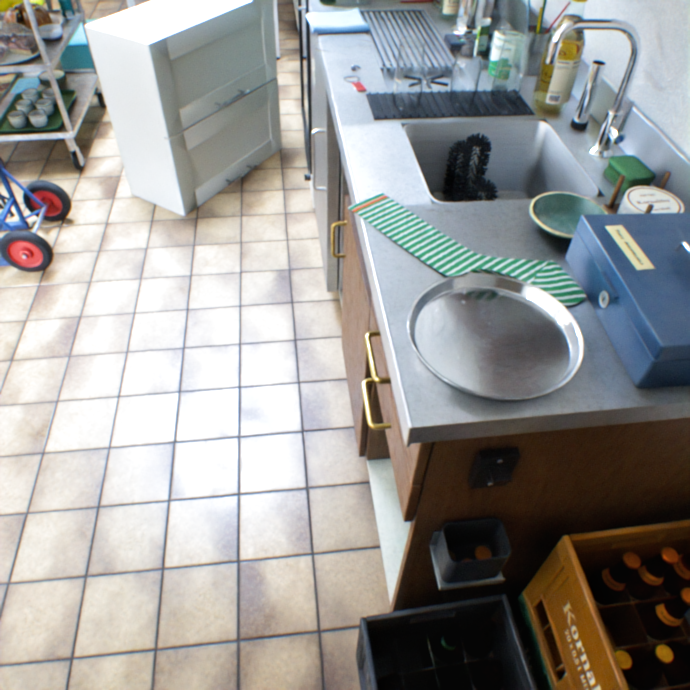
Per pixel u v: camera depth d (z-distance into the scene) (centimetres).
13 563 152.9
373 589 150.7
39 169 288.8
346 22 178.2
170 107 228.6
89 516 162.6
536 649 115.0
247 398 192.7
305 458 177.6
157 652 139.0
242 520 163.0
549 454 87.4
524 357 83.8
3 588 148.2
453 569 97.0
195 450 178.4
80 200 270.7
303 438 182.6
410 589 124.7
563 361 83.5
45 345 206.9
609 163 117.2
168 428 183.7
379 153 123.8
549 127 134.7
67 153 300.0
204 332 213.1
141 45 209.4
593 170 121.3
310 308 223.1
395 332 87.1
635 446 88.9
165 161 245.1
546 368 82.5
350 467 175.6
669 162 112.4
